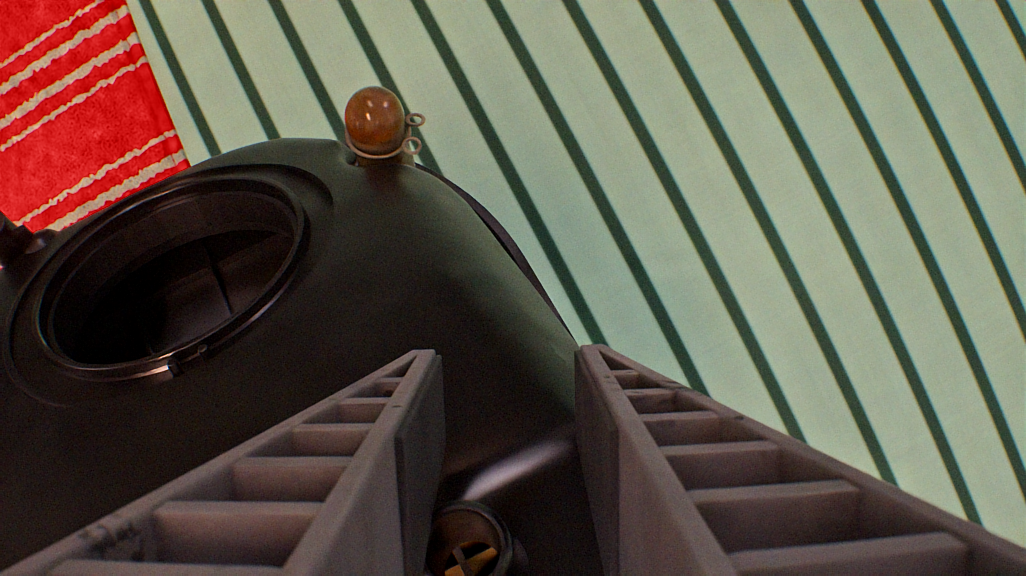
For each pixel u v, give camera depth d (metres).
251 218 0.260
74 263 0.242
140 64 0.475
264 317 0.207
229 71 0.474
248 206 0.257
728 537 0.068
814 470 0.075
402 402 0.107
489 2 0.457
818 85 0.442
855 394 0.452
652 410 0.109
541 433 0.155
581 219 0.460
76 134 0.483
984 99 0.433
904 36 0.435
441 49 0.461
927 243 0.442
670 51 0.449
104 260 0.250
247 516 0.067
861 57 0.439
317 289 0.204
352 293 0.199
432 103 0.464
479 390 0.166
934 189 0.440
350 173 0.243
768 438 0.085
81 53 0.479
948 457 0.449
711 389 0.460
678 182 0.454
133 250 0.257
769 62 0.444
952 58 0.433
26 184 0.489
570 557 0.147
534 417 0.158
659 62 0.450
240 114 0.475
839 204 0.446
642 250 0.458
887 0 0.435
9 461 0.182
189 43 0.476
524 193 0.462
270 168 0.261
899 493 0.065
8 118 0.487
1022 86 0.430
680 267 0.457
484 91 0.461
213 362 0.192
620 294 0.461
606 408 0.105
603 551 0.105
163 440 0.176
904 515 0.062
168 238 0.263
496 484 0.150
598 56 0.453
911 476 0.452
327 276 0.207
